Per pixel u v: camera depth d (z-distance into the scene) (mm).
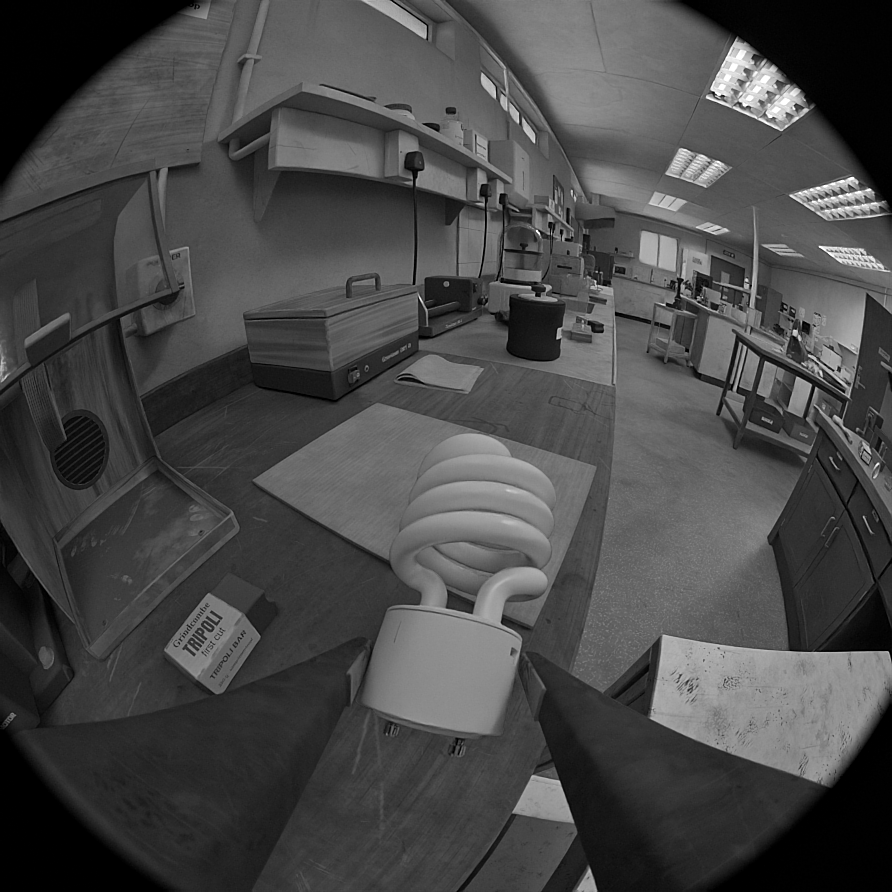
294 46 250
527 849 329
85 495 249
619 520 1548
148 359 394
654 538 1429
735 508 1547
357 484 332
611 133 1789
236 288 507
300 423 446
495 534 99
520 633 207
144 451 329
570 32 484
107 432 272
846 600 435
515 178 1199
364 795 115
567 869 69
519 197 1326
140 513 279
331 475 344
